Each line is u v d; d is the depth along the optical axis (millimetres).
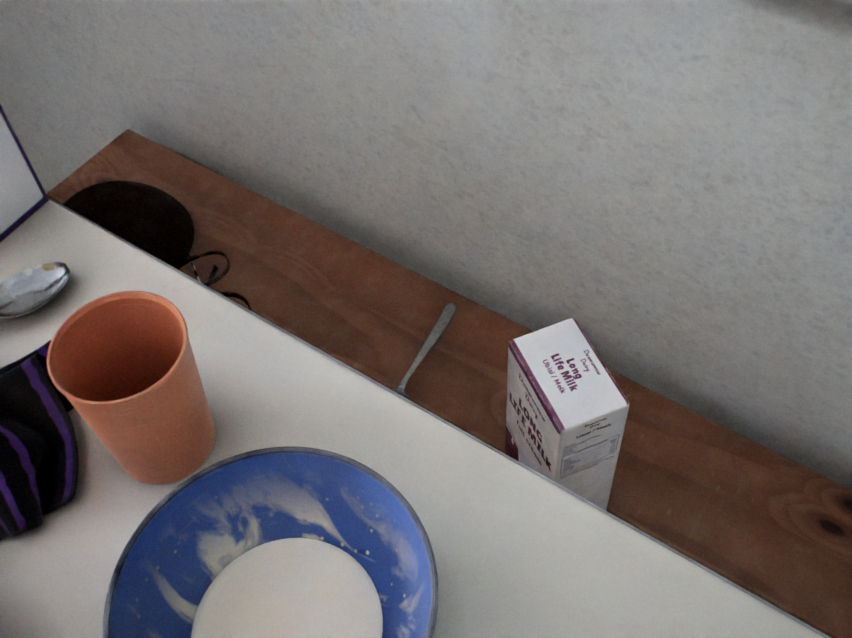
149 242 1041
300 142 1042
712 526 849
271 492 515
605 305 924
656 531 848
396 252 1082
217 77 1050
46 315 643
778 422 892
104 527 544
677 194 769
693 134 718
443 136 892
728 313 830
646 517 857
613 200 817
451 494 547
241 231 1098
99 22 1118
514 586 512
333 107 962
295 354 614
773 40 626
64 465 564
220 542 512
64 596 519
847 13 584
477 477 553
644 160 765
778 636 489
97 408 481
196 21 1000
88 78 1232
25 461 544
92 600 517
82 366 529
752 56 643
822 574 817
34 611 515
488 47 780
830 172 670
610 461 764
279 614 495
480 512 539
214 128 1131
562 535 529
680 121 716
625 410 707
